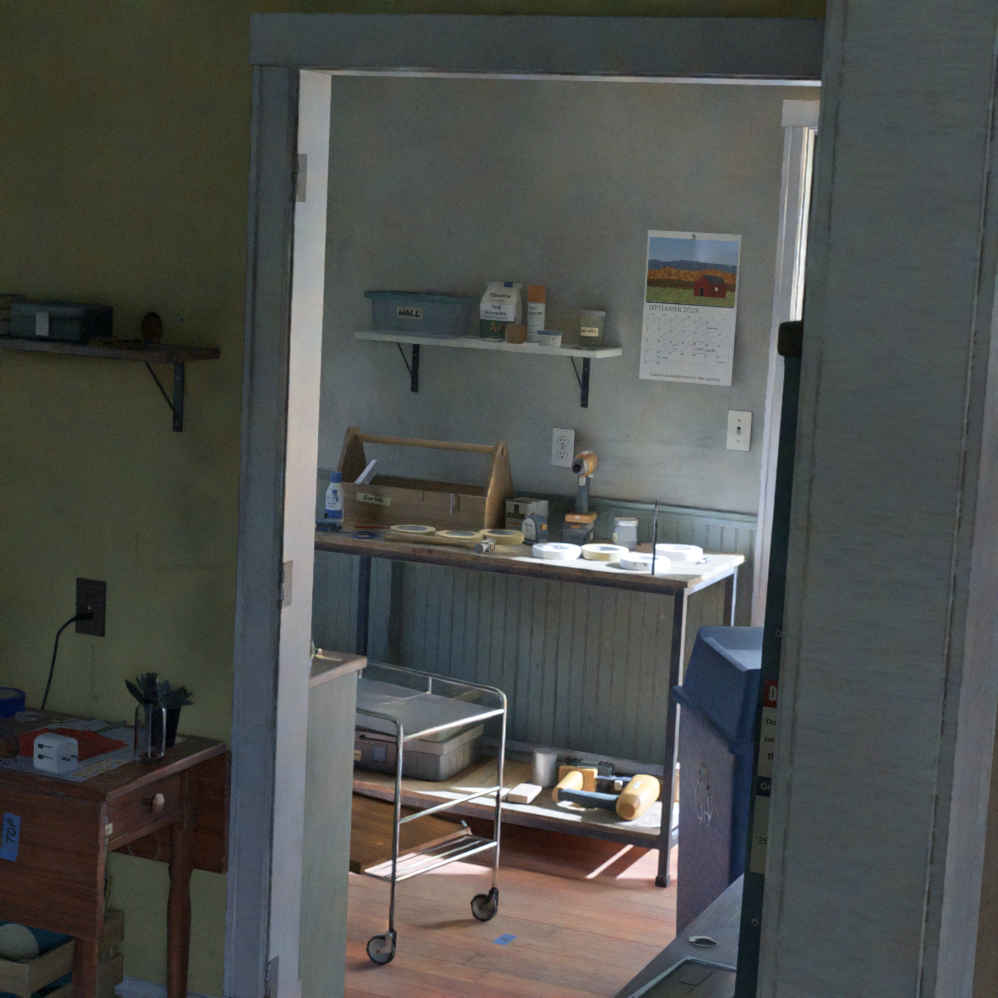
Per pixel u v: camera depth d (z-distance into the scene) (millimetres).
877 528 1641
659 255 5801
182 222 3919
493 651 6162
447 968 4792
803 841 1696
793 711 1694
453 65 3625
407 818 4761
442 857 5606
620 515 5945
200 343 3932
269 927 4015
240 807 3992
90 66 3965
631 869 5584
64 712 4163
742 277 5717
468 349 6087
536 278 5972
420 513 5913
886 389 1626
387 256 6163
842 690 1668
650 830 5483
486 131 5985
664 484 5880
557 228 5928
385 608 6298
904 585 1637
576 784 5727
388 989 4646
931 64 1583
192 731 4040
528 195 5954
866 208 1616
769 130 5638
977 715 1686
